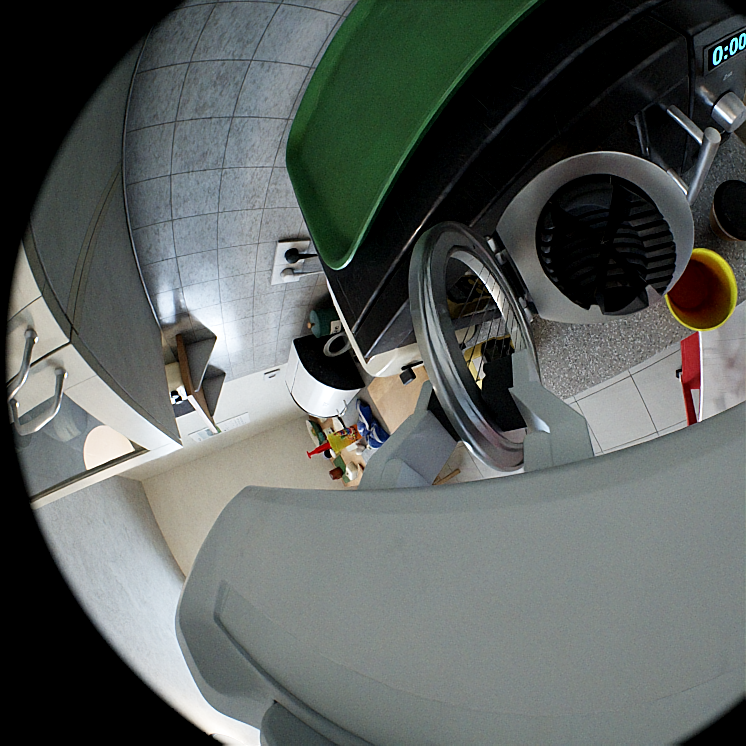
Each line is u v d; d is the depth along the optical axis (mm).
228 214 368
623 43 55
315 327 817
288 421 2056
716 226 188
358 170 203
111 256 148
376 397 836
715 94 70
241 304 614
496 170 133
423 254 73
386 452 72
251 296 617
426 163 160
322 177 248
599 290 138
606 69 70
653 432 1102
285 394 1467
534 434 54
